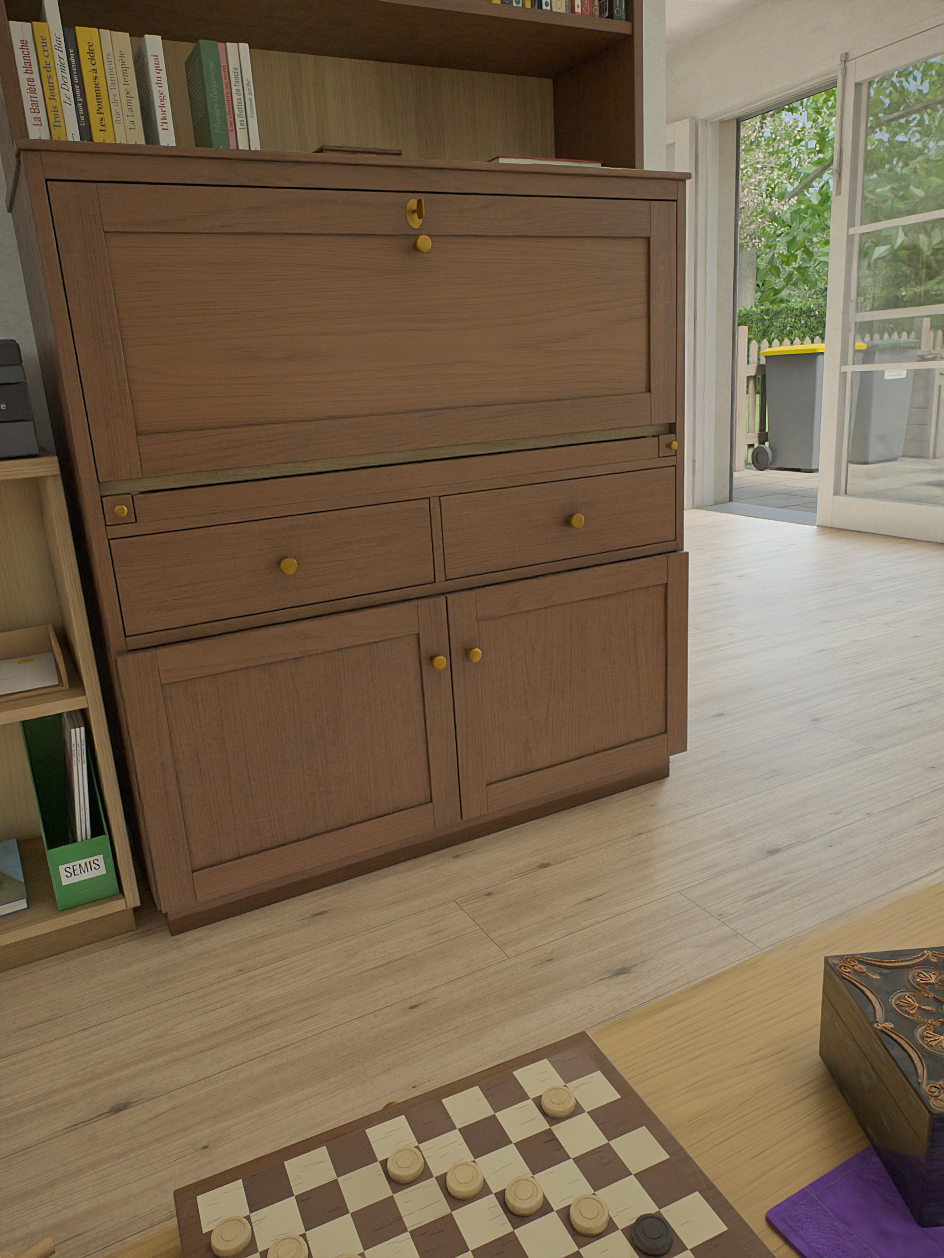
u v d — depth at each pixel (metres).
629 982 1.331
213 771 1.444
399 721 1.584
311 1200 0.542
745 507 5.358
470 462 1.551
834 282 4.301
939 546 4.034
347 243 1.378
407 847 1.695
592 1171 0.548
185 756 1.417
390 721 1.575
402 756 1.602
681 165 4.912
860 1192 0.569
